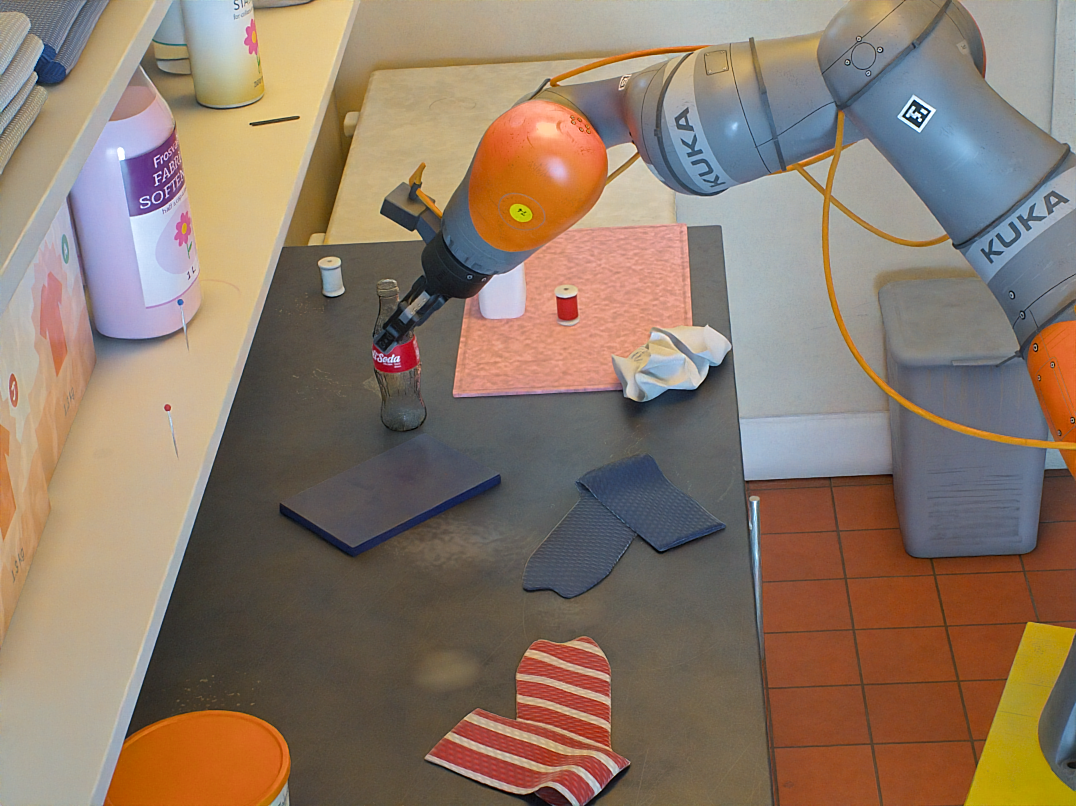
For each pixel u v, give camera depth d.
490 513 2.301
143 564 1.401
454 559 2.229
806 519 3.925
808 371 3.949
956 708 3.424
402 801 1.901
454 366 2.593
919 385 3.608
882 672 3.517
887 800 3.244
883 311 3.722
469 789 1.909
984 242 1.980
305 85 2.134
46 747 1.241
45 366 1.501
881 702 3.449
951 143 1.954
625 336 2.622
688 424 2.437
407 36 3.661
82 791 1.205
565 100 2.252
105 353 1.662
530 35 3.656
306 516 2.299
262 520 2.319
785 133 2.091
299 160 1.969
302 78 2.151
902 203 3.788
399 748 1.965
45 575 1.397
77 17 1.366
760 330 3.911
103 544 1.425
